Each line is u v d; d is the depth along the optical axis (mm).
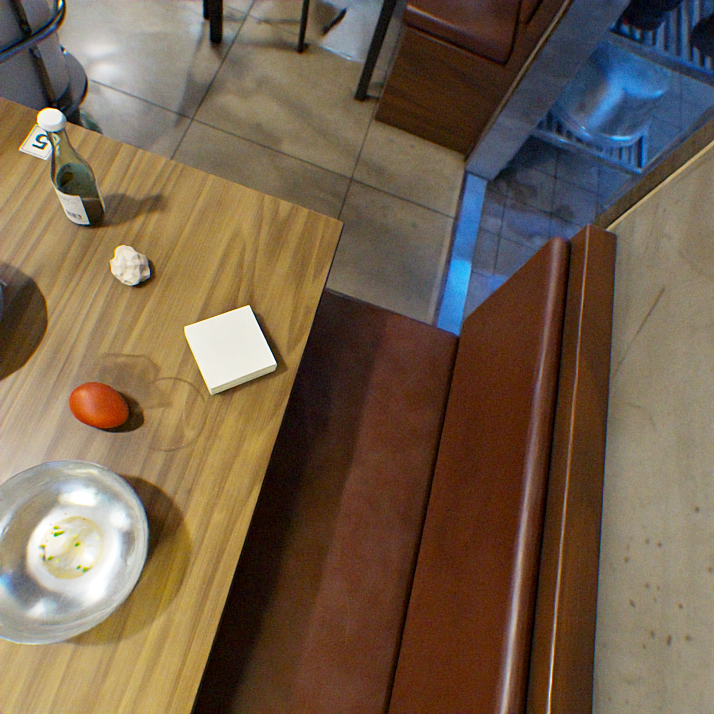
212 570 682
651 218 743
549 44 1513
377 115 1981
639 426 628
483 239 1918
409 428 1106
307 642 919
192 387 761
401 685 820
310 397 1080
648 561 549
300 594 944
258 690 877
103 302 775
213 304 813
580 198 2110
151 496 697
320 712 886
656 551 543
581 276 774
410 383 1143
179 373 763
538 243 1973
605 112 1819
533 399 722
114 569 645
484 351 952
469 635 673
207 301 813
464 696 637
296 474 1019
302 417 1062
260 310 828
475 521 764
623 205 825
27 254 774
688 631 480
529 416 714
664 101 2464
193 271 825
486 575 683
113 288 786
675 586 508
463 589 730
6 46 1100
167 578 667
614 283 779
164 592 660
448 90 1809
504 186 2036
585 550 617
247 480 732
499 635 609
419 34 1659
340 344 1138
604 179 2182
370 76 1906
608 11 1402
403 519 1035
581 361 712
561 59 1542
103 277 788
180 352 775
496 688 582
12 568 619
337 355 1127
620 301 749
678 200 698
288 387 794
